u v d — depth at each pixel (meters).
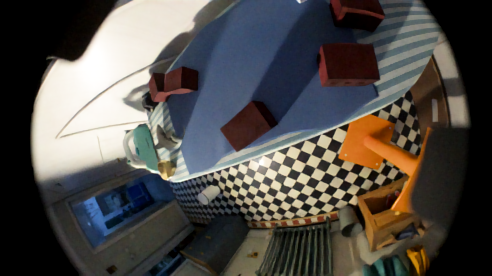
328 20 0.135
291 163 1.110
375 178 0.793
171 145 0.320
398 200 0.235
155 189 2.797
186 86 0.239
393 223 0.406
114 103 0.304
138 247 1.173
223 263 0.956
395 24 0.074
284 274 0.629
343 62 0.112
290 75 0.189
